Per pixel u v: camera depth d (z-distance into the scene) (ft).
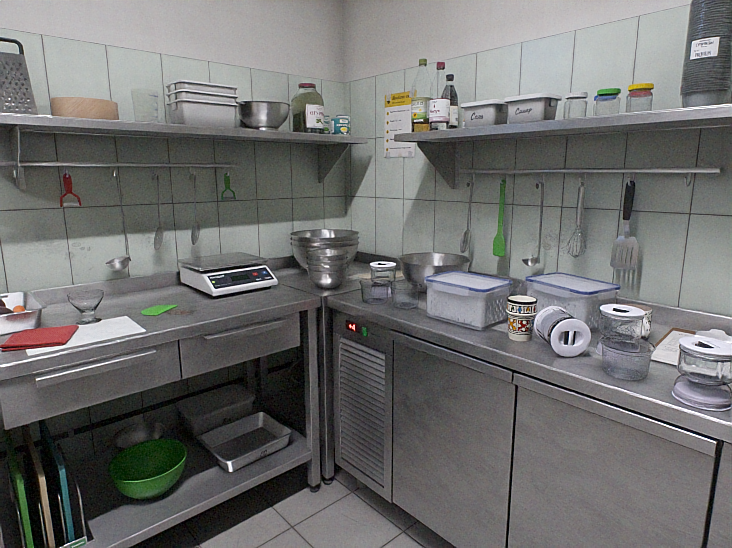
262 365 7.700
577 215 5.247
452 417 4.785
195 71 6.536
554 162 5.621
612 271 5.288
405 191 7.488
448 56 6.548
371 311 5.400
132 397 6.589
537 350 4.176
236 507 6.223
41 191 5.553
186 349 4.965
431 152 6.319
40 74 5.391
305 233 7.918
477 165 6.428
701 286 4.674
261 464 6.061
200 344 5.062
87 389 4.379
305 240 7.087
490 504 4.564
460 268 5.975
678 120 3.865
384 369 5.528
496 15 5.931
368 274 7.302
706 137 4.486
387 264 6.041
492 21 5.983
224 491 5.548
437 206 7.042
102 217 6.021
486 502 4.598
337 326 6.070
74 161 5.732
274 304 5.674
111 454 6.288
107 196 6.025
